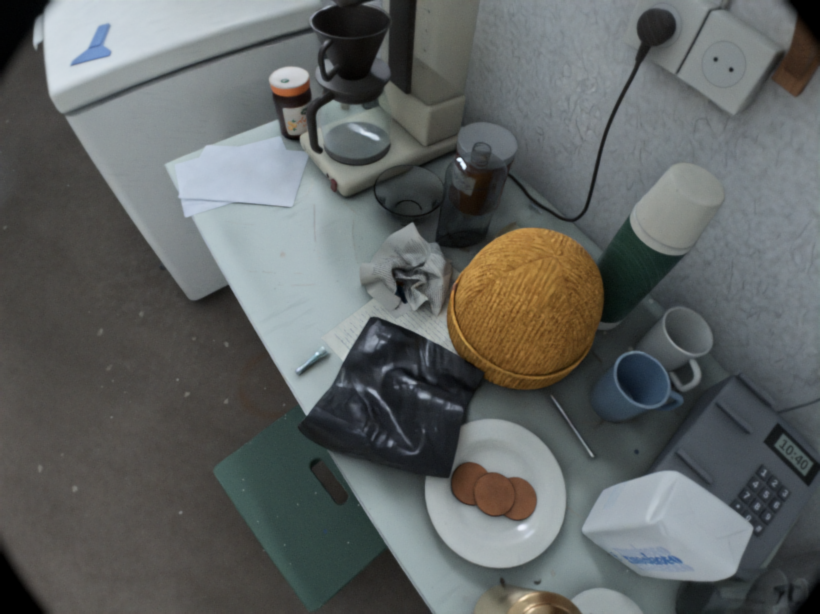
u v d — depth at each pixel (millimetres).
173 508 1112
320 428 486
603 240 729
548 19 592
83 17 856
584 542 489
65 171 1733
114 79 760
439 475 489
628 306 581
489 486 504
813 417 534
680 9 407
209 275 1348
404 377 556
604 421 569
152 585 1006
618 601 427
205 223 693
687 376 613
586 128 642
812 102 371
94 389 1259
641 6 441
